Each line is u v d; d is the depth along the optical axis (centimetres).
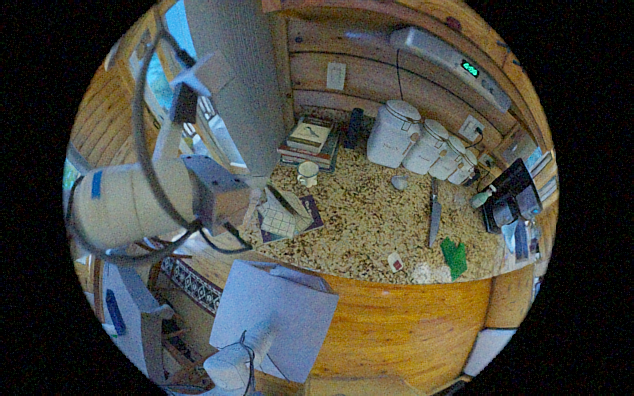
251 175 21.3
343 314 90.5
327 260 34.8
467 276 26.1
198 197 10.9
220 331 31.1
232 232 10.5
